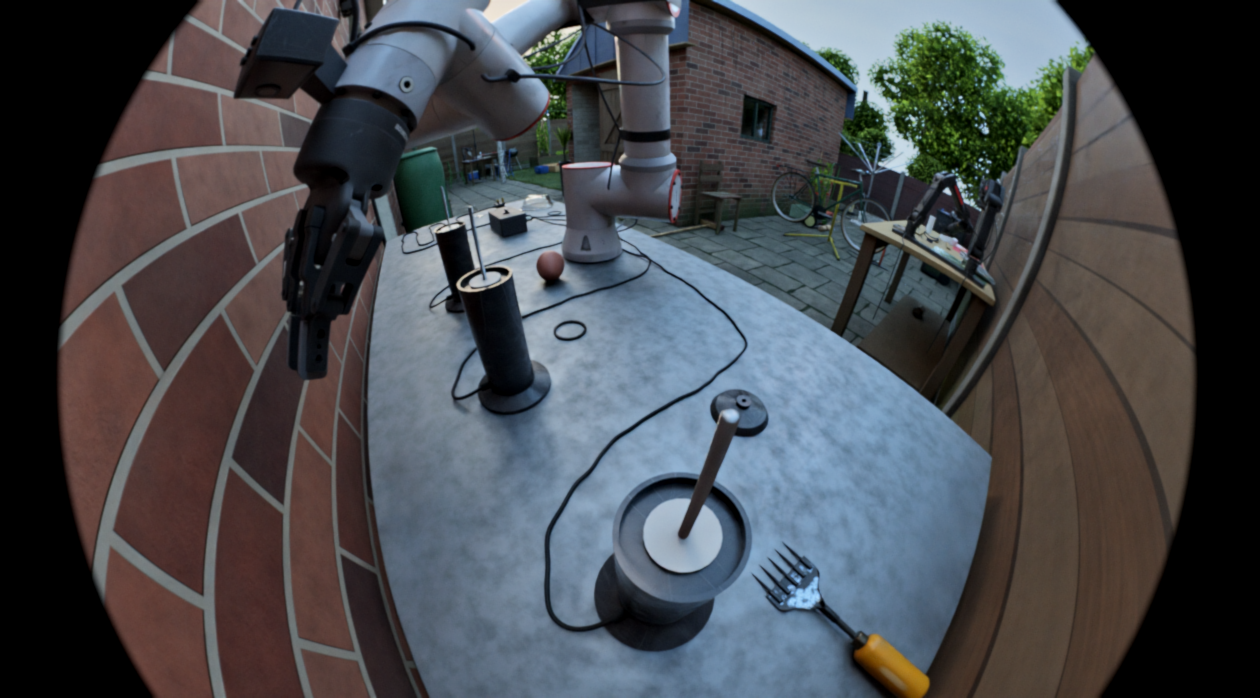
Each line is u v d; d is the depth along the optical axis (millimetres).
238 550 80
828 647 177
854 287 1376
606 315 535
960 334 947
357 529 260
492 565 242
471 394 375
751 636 197
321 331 140
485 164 8886
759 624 203
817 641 183
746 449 338
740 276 2533
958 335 958
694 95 2518
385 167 135
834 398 394
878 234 1126
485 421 365
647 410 381
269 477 147
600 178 581
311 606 123
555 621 205
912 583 199
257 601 74
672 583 113
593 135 4538
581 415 375
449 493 291
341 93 89
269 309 205
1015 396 364
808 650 179
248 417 141
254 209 166
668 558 117
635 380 419
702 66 2310
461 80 159
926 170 4041
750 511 284
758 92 2832
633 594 125
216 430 97
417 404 381
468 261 523
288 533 143
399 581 215
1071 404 151
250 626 56
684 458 332
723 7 1781
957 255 1215
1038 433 224
